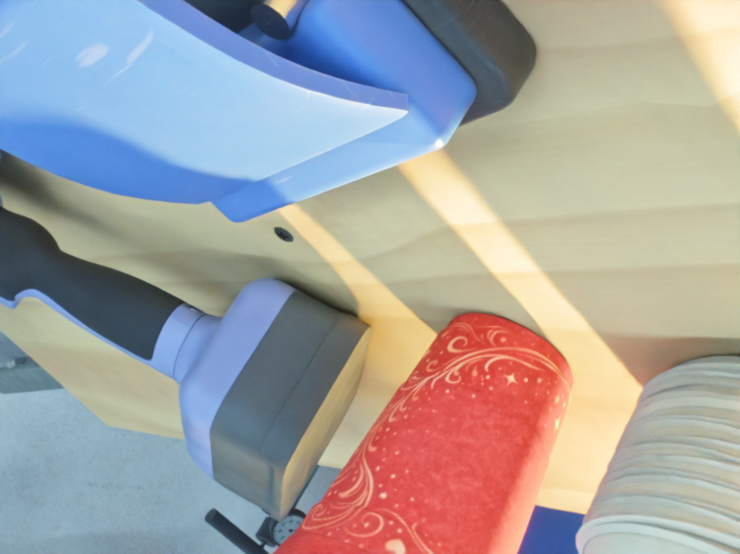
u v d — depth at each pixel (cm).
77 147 28.2
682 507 29.1
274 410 39.2
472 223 34.0
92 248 51.1
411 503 33.3
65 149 28.5
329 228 38.7
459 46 25.6
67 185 46.9
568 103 27.8
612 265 32.2
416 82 25.0
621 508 30.5
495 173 31.5
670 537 28.9
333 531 33.2
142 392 64.7
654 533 29.2
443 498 33.5
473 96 26.0
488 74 25.9
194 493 248.6
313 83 23.1
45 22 22.6
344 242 38.9
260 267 43.8
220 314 49.6
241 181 30.0
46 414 223.8
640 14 24.4
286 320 40.9
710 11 23.4
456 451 34.3
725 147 26.3
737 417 30.3
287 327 40.8
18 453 219.6
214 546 252.4
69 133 27.4
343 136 25.9
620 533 30.2
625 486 31.0
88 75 24.2
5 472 217.8
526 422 35.7
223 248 44.2
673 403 31.8
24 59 24.4
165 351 42.1
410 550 32.4
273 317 40.9
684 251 30.0
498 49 25.7
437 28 25.5
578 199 30.6
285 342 40.5
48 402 224.1
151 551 240.9
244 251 43.4
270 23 24.4
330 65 24.8
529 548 172.1
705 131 26.2
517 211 32.4
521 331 37.1
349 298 42.1
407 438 34.9
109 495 233.7
